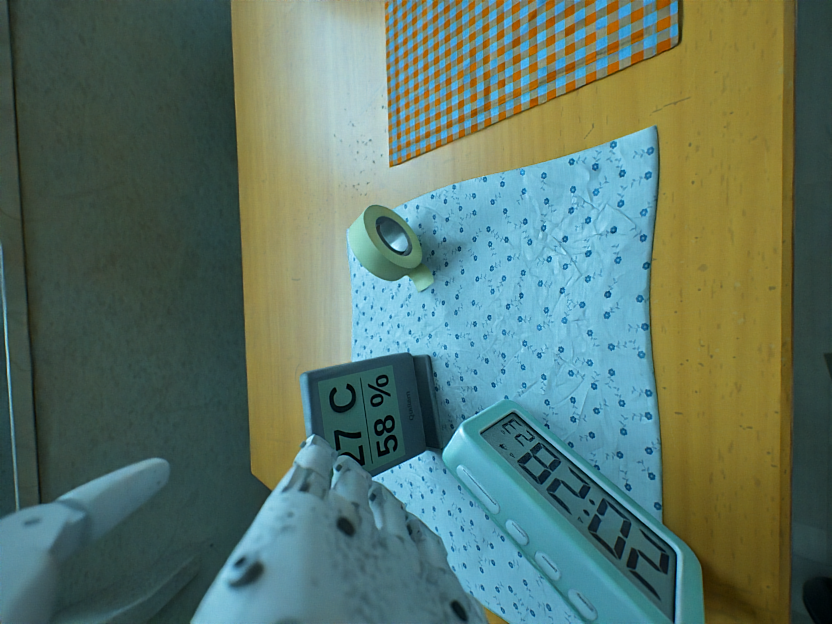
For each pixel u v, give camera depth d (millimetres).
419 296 254
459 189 225
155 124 541
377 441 219
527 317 196
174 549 561
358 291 305
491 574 220
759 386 132
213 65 607
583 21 169
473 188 217
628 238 160
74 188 470
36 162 443
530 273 194
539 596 198
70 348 467
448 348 237
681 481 151
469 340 225
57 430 458
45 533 69
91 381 484
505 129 201
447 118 228
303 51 352
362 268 298
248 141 458
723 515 141
